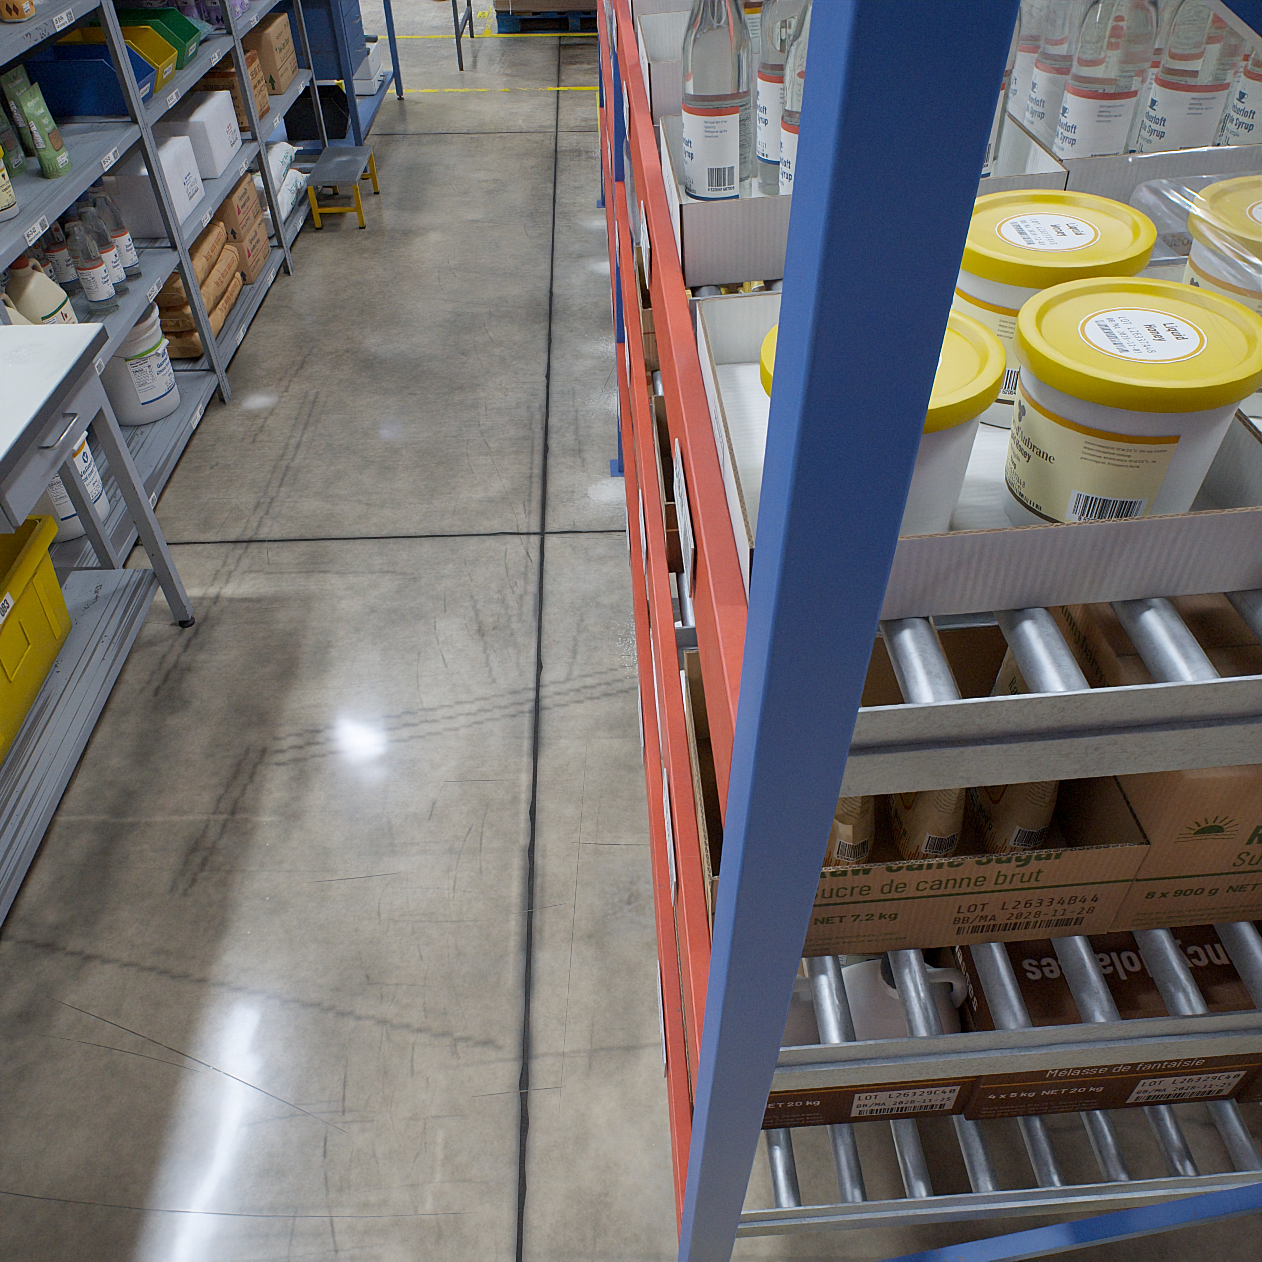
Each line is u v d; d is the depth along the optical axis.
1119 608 0.703
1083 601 0.685
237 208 3.859
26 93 2.482
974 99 0.300
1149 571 0.669
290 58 4.638
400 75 6.296
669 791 1.183
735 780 0.586
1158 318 0.671
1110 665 0.943
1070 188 1.080
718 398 0.786
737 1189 0.961
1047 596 0.681
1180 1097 1.284
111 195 3.166
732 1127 0.851
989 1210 1.236
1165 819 0.865
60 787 2.087
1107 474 0.658
